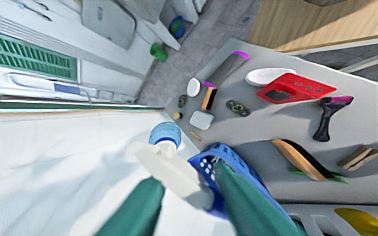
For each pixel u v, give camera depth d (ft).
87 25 3.063
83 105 0.965
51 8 2.719
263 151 0.731
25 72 3.564
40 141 0.555
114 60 4.749
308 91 0.338
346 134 0.502
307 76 0.568
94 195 0.500
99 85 5.510
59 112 0.739
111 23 3.291
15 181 0.410
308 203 0.607
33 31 2.865
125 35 3.773
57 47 3.422
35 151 0.513
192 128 1.148
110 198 0.525
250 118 0.767
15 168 0.436
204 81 0.943
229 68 0.772
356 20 0.608
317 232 0.470
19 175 0.427
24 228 0.349
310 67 0.559
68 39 3.388
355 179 0.496
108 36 3.545
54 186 0.453
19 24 2.687
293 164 0.611
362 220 0.431
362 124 0.473
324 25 0.683
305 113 0.585
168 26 4.639
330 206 0.535
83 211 0.446
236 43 0.787
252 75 0.660
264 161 0.732
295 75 0.354
